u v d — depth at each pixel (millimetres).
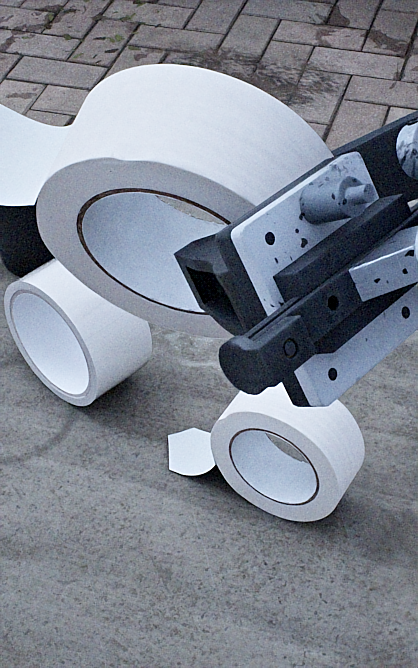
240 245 256
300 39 2807
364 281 259
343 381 270
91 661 646
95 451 761
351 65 2712
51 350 807
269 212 259
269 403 670
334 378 268
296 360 242
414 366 814
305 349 243
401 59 2731
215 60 2737
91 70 2718
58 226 353
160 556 698
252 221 256
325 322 254
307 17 2889
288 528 711
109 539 708
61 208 344
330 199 257
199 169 310
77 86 2666
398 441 762
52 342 809
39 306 800
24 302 785
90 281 375
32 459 757
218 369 815
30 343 801
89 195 334
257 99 326
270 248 259
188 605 672
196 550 700
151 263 377
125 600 675
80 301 734
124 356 752
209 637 656
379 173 351
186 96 323
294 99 2602
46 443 767
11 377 813
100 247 364
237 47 2783
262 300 261
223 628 660
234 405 686
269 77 2675
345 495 730
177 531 711
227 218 322
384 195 353
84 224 351
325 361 267
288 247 262
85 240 355
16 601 676
